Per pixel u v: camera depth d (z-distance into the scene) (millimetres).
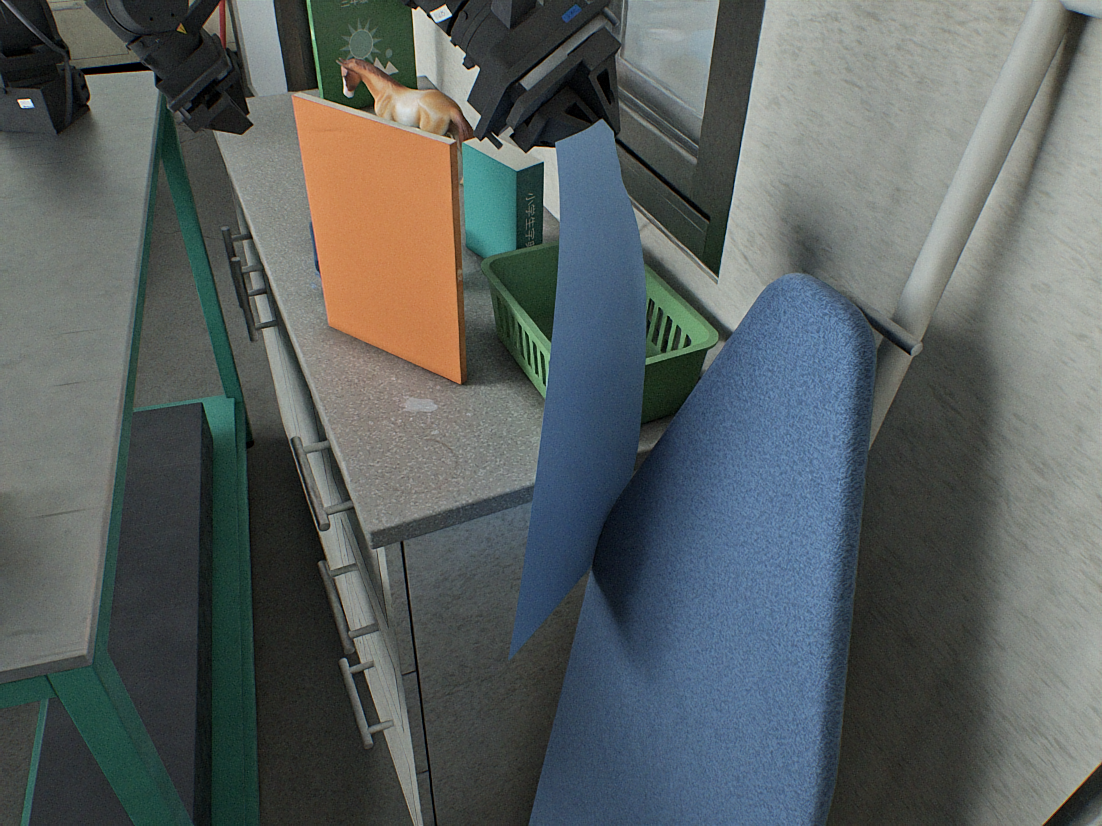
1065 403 539
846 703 840
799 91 691
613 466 798
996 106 490
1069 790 612
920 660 724
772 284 573
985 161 502
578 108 585
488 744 1073
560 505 710
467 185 1070
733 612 651
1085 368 521
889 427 690
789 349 563
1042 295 536
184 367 2221
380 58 1447
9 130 1290
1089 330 513
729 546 646
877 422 598
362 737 1135
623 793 849
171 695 1250
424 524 786
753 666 637
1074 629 575
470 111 1419
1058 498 561
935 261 536
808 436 556
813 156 694
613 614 825
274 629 1635
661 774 778
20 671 623
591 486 762
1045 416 555
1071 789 610
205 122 857
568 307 596
